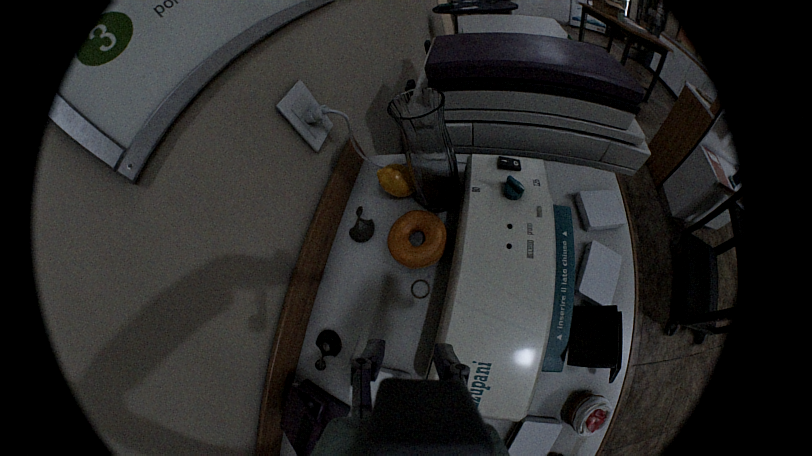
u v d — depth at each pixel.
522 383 0.143
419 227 0.325
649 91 0.707
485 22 0.348
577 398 0.143
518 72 0.215
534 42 0.215
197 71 0.119
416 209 0.373
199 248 0.179
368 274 0.354
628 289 0.170
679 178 0.404
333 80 0.348
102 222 0.066
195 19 0.083
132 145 0.082
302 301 0.337
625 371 0.119
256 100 0.216
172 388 0.111
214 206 0.194
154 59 0.069
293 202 0.320
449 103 0.322
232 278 0.224
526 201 0.220
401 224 0.330
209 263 0.192
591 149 0.263
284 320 0.297
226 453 0.139
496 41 0.245
